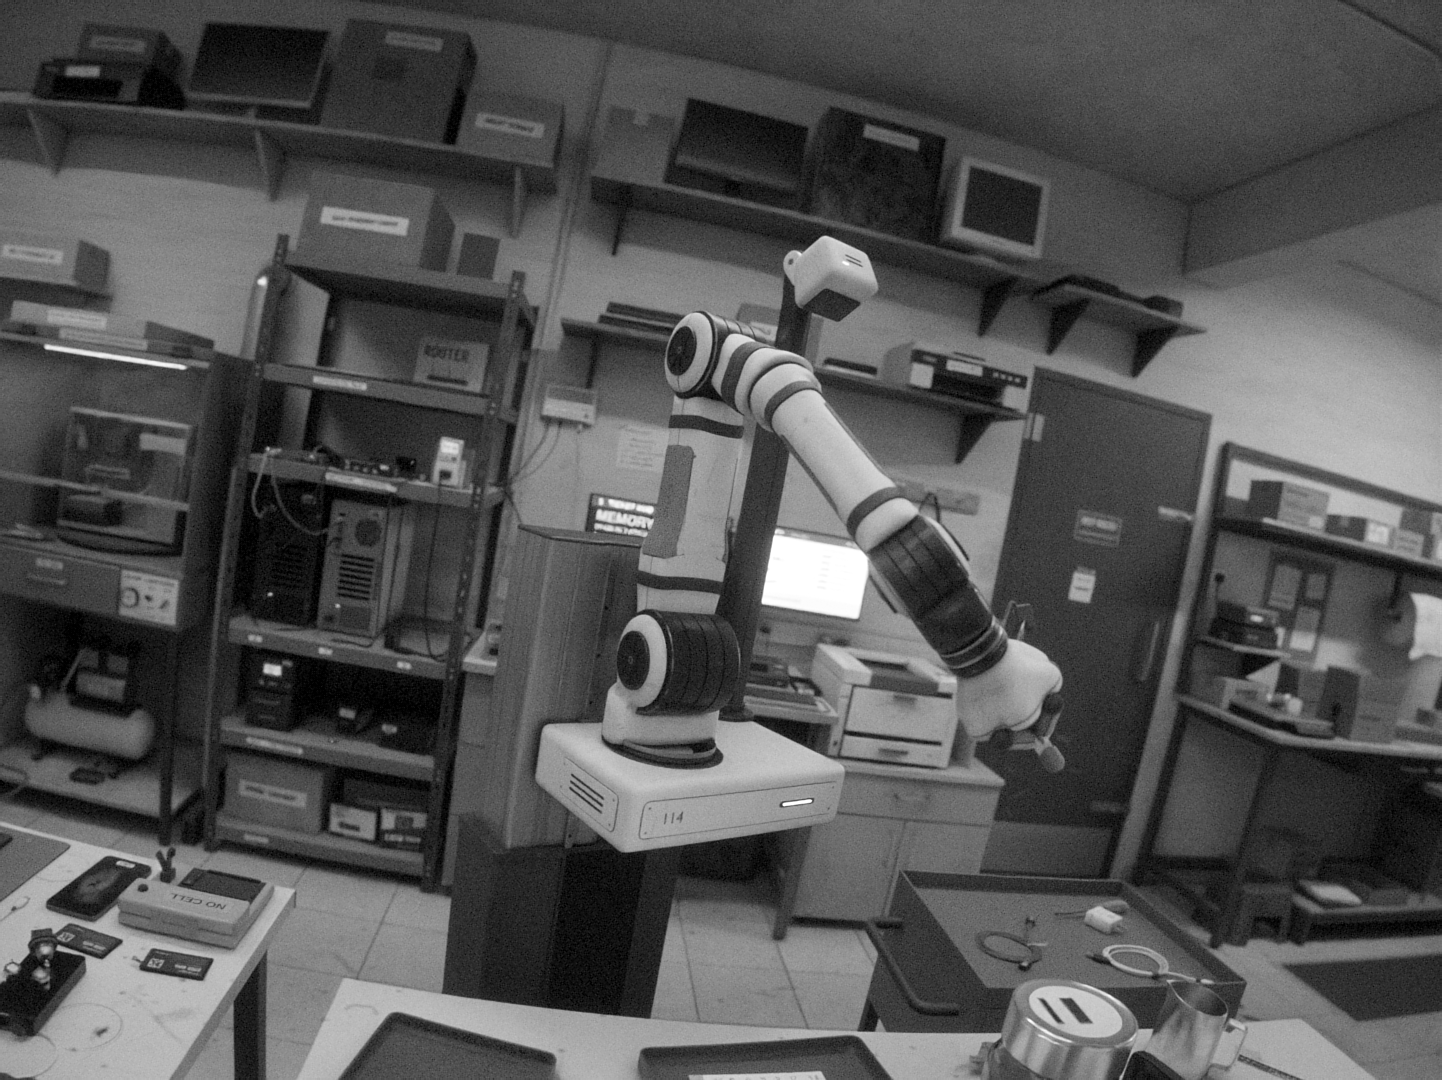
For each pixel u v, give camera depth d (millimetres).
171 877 975
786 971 2547
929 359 2954
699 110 2885
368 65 2676
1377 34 1897
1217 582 3555
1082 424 3405
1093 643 3507
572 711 1080
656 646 970
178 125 2640
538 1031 877
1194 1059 922
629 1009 1216
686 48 2993
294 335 2958
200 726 3040
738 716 1218
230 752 2537
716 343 971
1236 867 3012
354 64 2670
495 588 3152
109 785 2493
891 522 748
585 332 2951
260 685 2532
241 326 2925
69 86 2521
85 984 764
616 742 994
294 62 2680
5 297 2768
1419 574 3708
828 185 2925
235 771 2543
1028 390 3361
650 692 972
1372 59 2013
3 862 917
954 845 2878
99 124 2664
